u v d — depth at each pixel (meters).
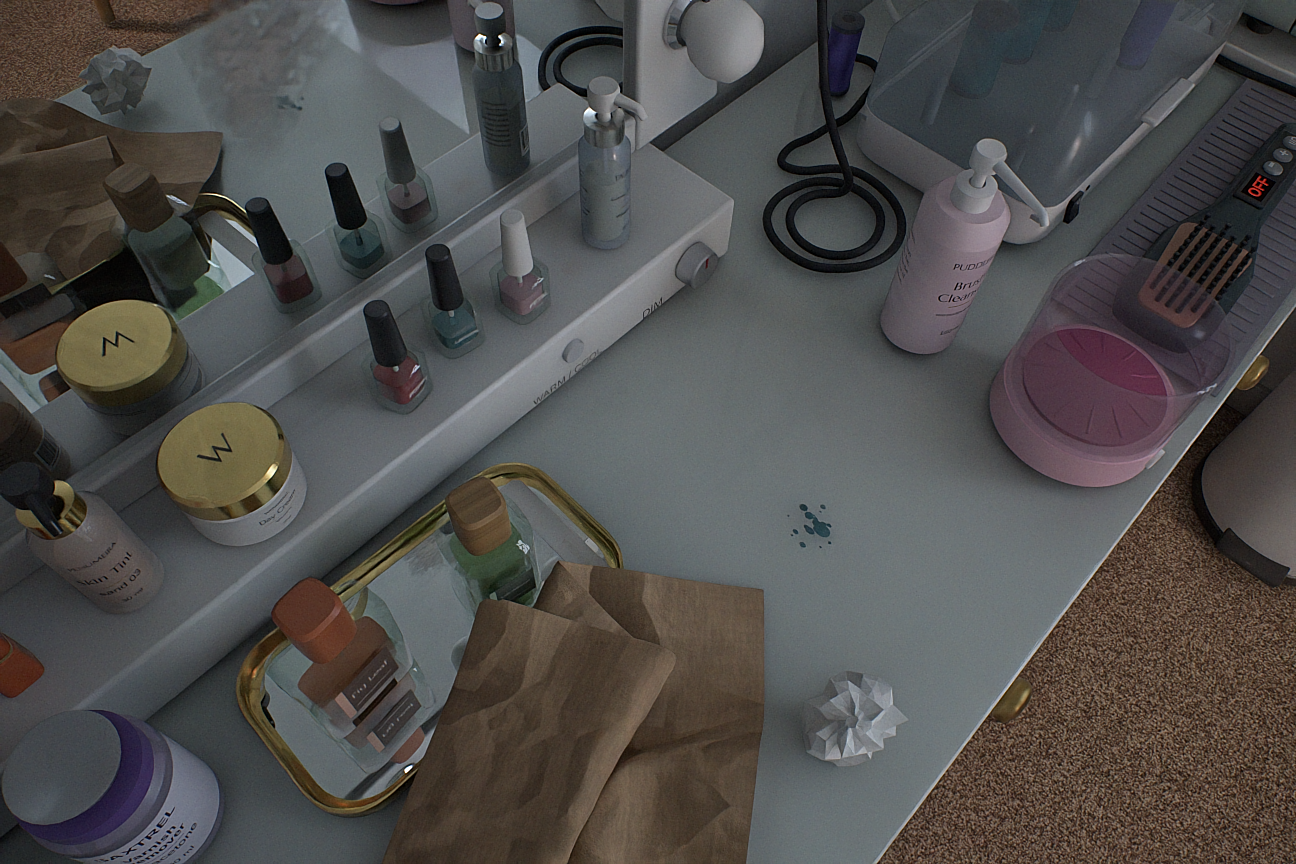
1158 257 0.668
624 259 0.615
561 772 0.443
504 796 0.449
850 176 0.699
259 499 0.471
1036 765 1.250
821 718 0.488
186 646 0.487
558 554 0.555
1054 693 1.302
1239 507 1.368
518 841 0.432
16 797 0.382
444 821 0.452
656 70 0.625
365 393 0.554
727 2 0.583
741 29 0.578
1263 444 1.309
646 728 0.503
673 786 0.449
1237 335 0.661
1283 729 1.285
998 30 0.678
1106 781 1.242
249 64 0.412
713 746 0.464
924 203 0.566
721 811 0.442
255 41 0.408
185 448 0.474
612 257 0.615
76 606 0.480
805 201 0.715
